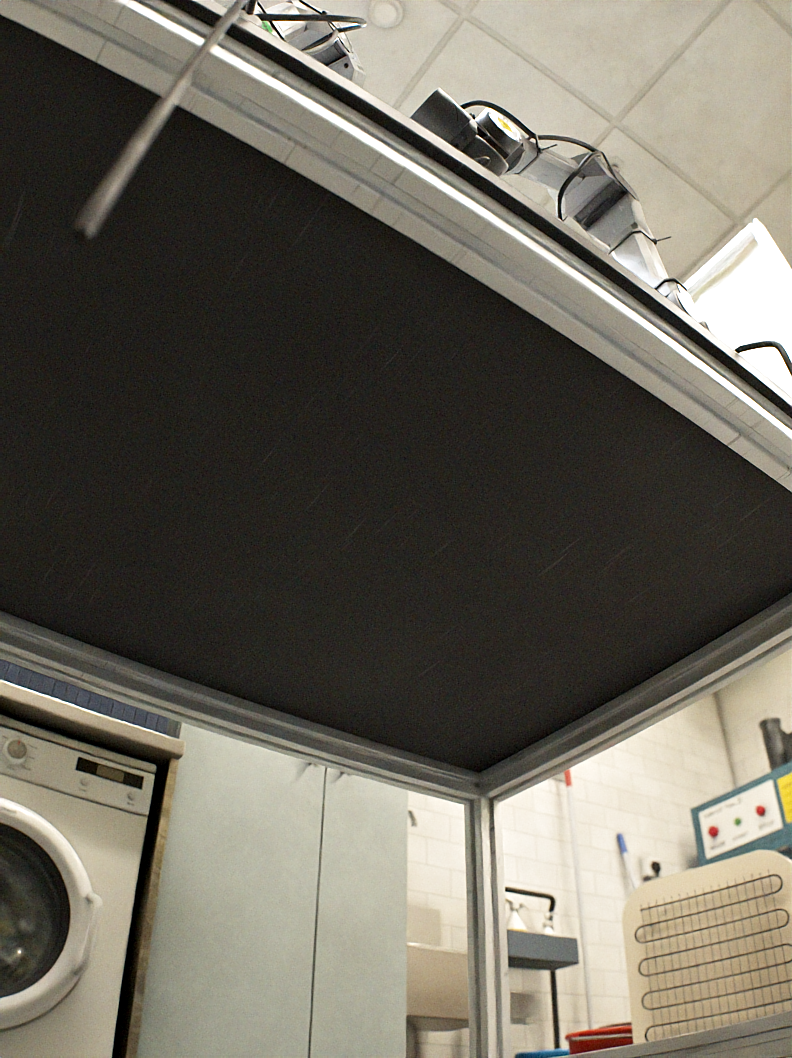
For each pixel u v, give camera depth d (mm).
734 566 1000
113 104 578
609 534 954
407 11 2216
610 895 3007
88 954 1319
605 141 2517
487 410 815
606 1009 2666
